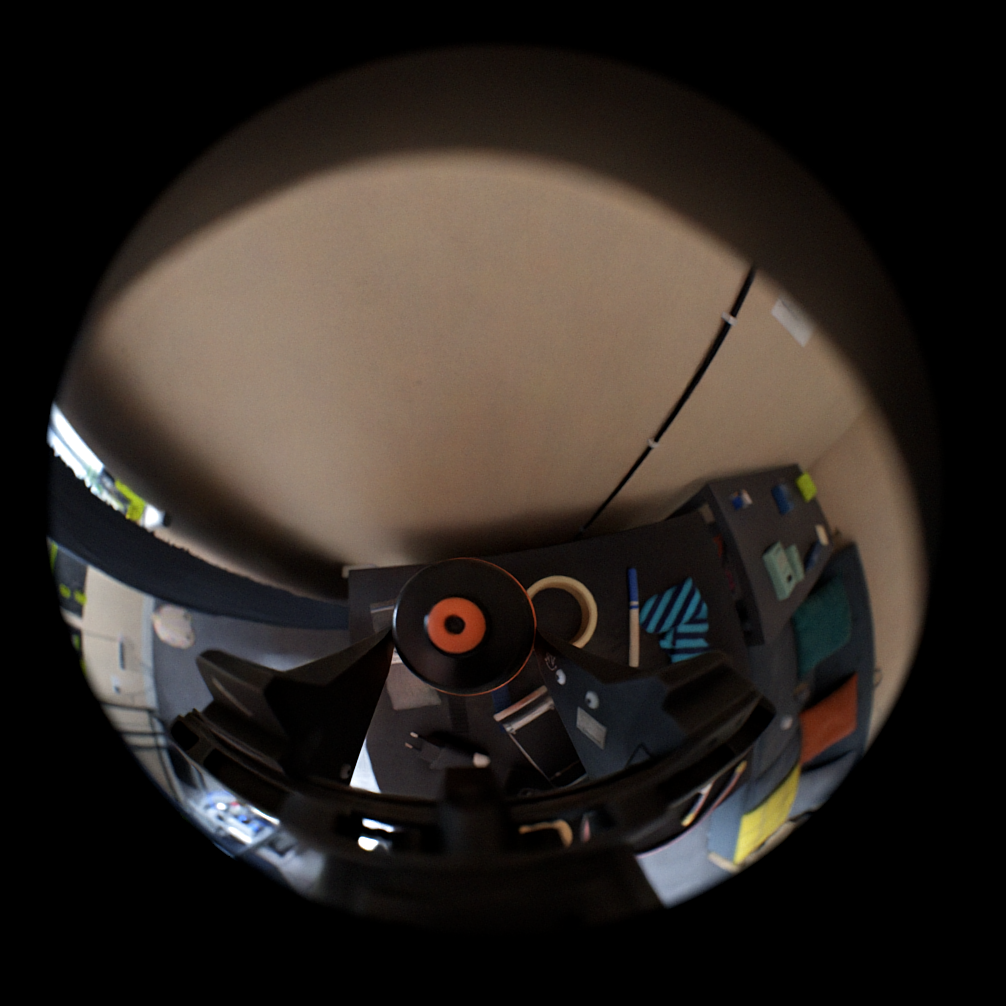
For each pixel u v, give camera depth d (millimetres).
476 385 185
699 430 282
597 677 60
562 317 144
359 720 55
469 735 201
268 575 529
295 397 150
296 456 202
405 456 240
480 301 128
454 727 204
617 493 409
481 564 100
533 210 79
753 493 385
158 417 87
